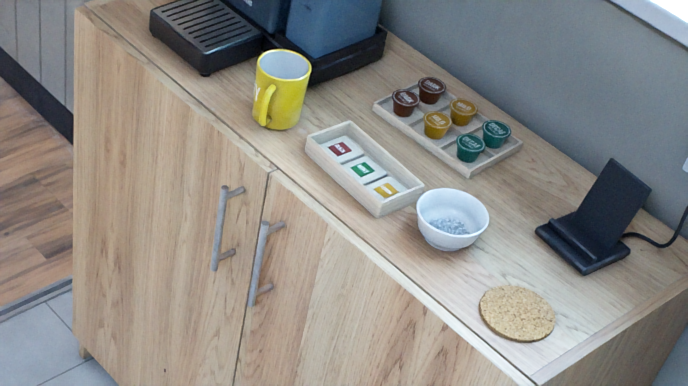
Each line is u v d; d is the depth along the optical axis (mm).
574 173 1716
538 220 1633
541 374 1431
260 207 1702
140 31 1856
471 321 1482
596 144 1707
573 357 1456
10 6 2990
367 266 1558
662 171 1636
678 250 1619
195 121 1743
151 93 1809
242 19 1827
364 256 1554
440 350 1510
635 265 1588
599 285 1553
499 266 1559
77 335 2454
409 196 1610
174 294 2029
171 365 2157
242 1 1822
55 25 2843
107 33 1846
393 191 1625
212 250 1780
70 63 2864
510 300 1507
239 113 1734
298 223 1643
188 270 1953
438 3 1836
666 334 1659
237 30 1804
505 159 1722
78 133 2061
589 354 1469
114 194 2050
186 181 1837
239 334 1908
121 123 1924
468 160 1691
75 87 1998
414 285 1519
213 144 1731
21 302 2631
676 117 1582
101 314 2311
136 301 2161
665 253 1612
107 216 2108
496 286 1531
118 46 1828
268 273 1760
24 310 2617
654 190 1660
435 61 1894
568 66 1688
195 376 2098
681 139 1590
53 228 2813
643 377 1737
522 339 1462
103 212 2114
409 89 1802
